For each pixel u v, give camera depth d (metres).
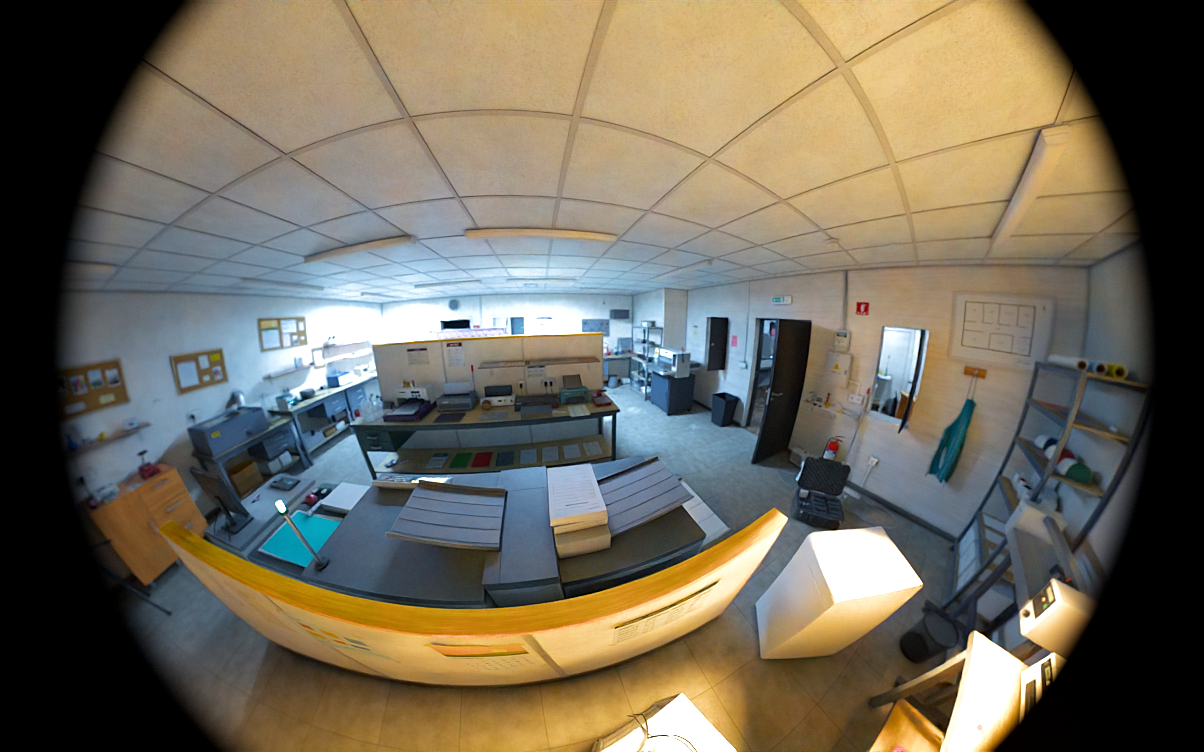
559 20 0.176
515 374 2.651
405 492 0.778
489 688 0.365
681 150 0.659
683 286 4.273
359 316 3.312
